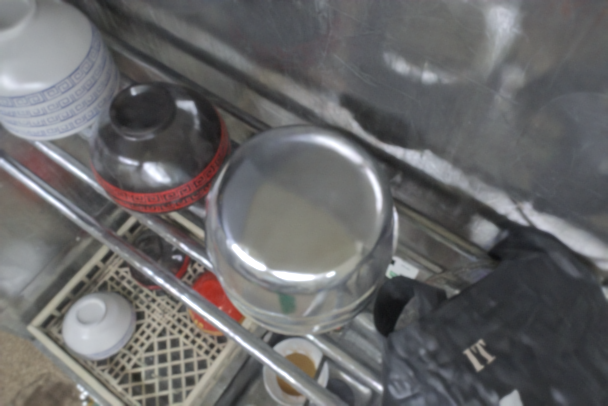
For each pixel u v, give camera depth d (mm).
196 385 1328
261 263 484
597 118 426
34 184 715
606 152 447
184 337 1407
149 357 1381
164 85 672
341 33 538
